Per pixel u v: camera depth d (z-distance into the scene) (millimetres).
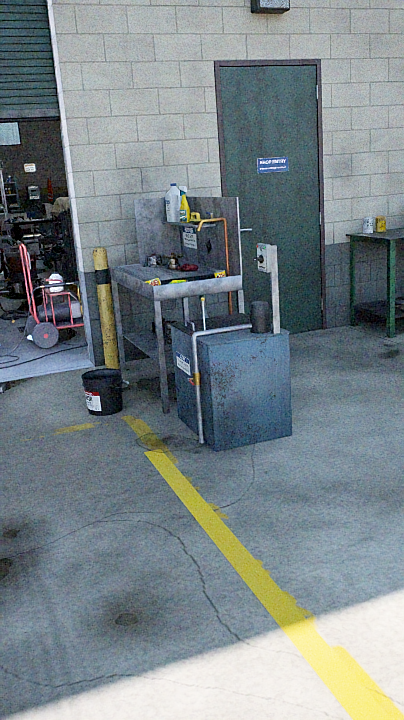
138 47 5265
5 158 21938
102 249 5342
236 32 5512
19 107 5296
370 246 6442
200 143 5617
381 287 6596
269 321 3812
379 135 6201
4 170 22010
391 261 5799
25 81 5261
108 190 5436
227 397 3755
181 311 5904
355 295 6479
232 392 3759
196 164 5650
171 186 5190
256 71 5646
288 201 6025
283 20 5629
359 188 6255
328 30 5792
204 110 5567
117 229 5536
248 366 3758
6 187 22151
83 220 5420
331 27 5795
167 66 5377
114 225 5519
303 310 6339
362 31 5905
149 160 5499
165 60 5362
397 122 6237
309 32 5738
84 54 5137
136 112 5373
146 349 4913
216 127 5636
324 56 5832
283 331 3808
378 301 6568
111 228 5516
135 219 5311
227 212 4483
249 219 5931
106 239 5522
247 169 5817
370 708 1951
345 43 5874
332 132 6026
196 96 5516
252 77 5645
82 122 5243
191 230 5191
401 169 6369
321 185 6092
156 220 5372
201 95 5528
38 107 5345
